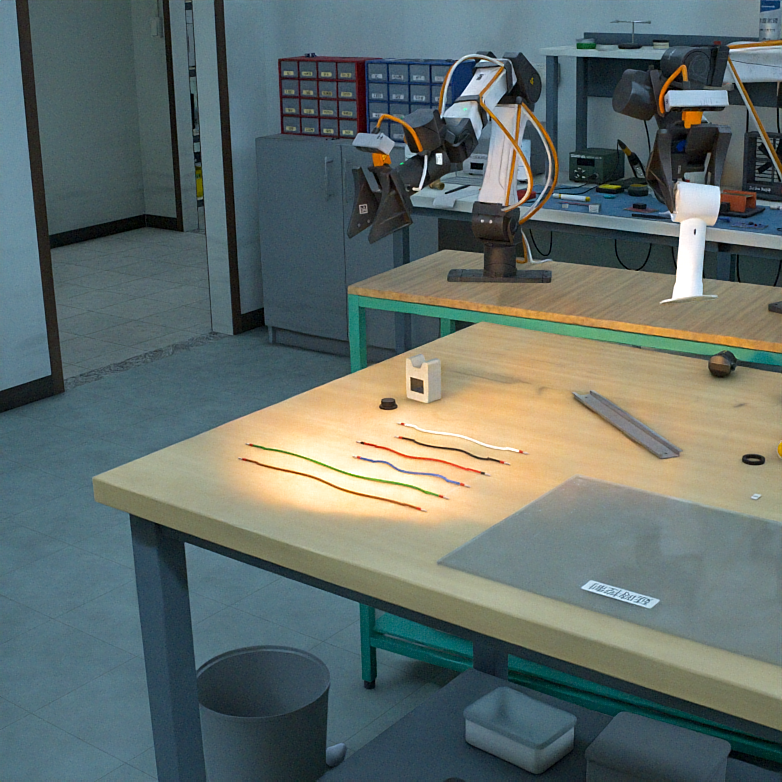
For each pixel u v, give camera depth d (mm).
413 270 2590
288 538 1456
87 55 7228
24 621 3056
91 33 7222
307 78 4973
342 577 1408
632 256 4503
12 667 2849
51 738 2576
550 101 4198
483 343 2185
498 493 1566
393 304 2433
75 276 6573
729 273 3542
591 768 2025
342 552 1418
